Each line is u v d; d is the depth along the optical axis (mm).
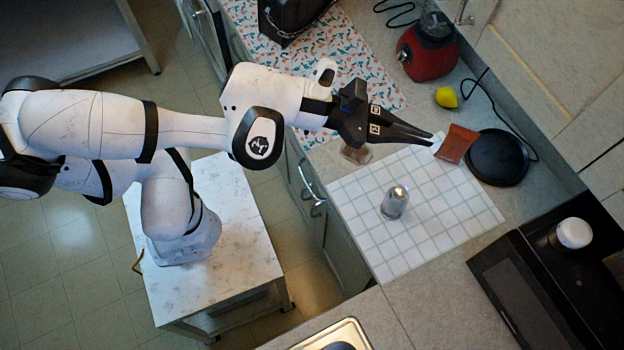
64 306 1999
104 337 1947
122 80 2512
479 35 861
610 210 745
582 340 847
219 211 1371
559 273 897
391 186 1264
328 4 1501
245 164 750
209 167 1433
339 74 1425
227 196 1392
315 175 1304
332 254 1805
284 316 1990
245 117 731
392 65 1443
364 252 1185
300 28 1450
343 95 738
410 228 1213
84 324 1968
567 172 1232
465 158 1297
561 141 781
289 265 2085
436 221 1223
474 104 1384
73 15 2401
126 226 2157
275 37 1429
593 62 666
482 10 824
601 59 651
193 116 825
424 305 1130
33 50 2300
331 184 1266
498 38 817
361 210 1234
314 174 1311
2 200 2206
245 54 1663
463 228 1215
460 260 1179
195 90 2488
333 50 1465
